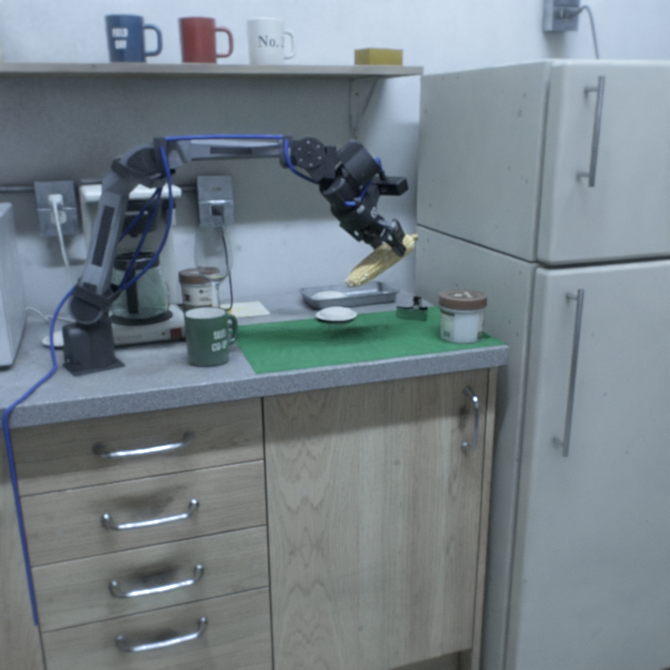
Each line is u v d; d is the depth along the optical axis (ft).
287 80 5.740
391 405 4.718
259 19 5.068
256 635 4.898
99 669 4.595
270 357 4.546
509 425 5.019
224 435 4.407
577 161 4.231
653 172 4.419
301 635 5.017
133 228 4.663
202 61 5.017
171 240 5.194
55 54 5.184
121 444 4.219
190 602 4.675
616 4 6.445
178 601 4.635
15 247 5.092
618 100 4.201
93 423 4.131
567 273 4.436
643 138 4.328
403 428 4.798
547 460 4.803
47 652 4.447
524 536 4.979
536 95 4.329
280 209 6.017
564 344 4.577
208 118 5.635
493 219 4.945
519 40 6.255
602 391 4.783
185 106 5.557
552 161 4.245
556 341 4.550
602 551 5.205
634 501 5.163
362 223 4.274
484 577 5.612
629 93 4.211
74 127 5.357
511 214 4.723
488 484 5.156
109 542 4.370
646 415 4.966
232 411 4.379
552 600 5.187
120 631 4.565
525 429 4.825
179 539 4.512
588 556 5.175
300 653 5.058
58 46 5.176
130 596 4.362
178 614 4.662
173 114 5.546
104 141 5.448
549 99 4.216
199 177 5.580
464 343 4.767
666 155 4.414
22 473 4.085
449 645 5.478
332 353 4.609
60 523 4.239
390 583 5.132
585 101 4.136
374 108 6.025
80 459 4.167
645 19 6.577
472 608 5.445
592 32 5.861
